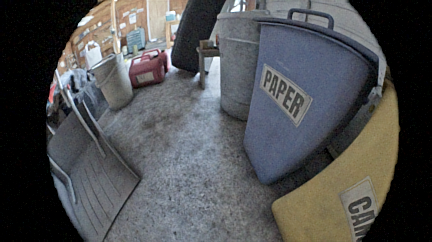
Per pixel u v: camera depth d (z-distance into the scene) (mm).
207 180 452
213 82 1035
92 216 186
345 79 89
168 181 429
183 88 941
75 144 316
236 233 309
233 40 396
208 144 575
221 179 459
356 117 323
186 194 403
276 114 280
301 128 205
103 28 1709
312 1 270
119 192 335
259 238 291
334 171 131
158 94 873
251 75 482
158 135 588
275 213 336
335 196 116
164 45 3411
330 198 127
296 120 214
